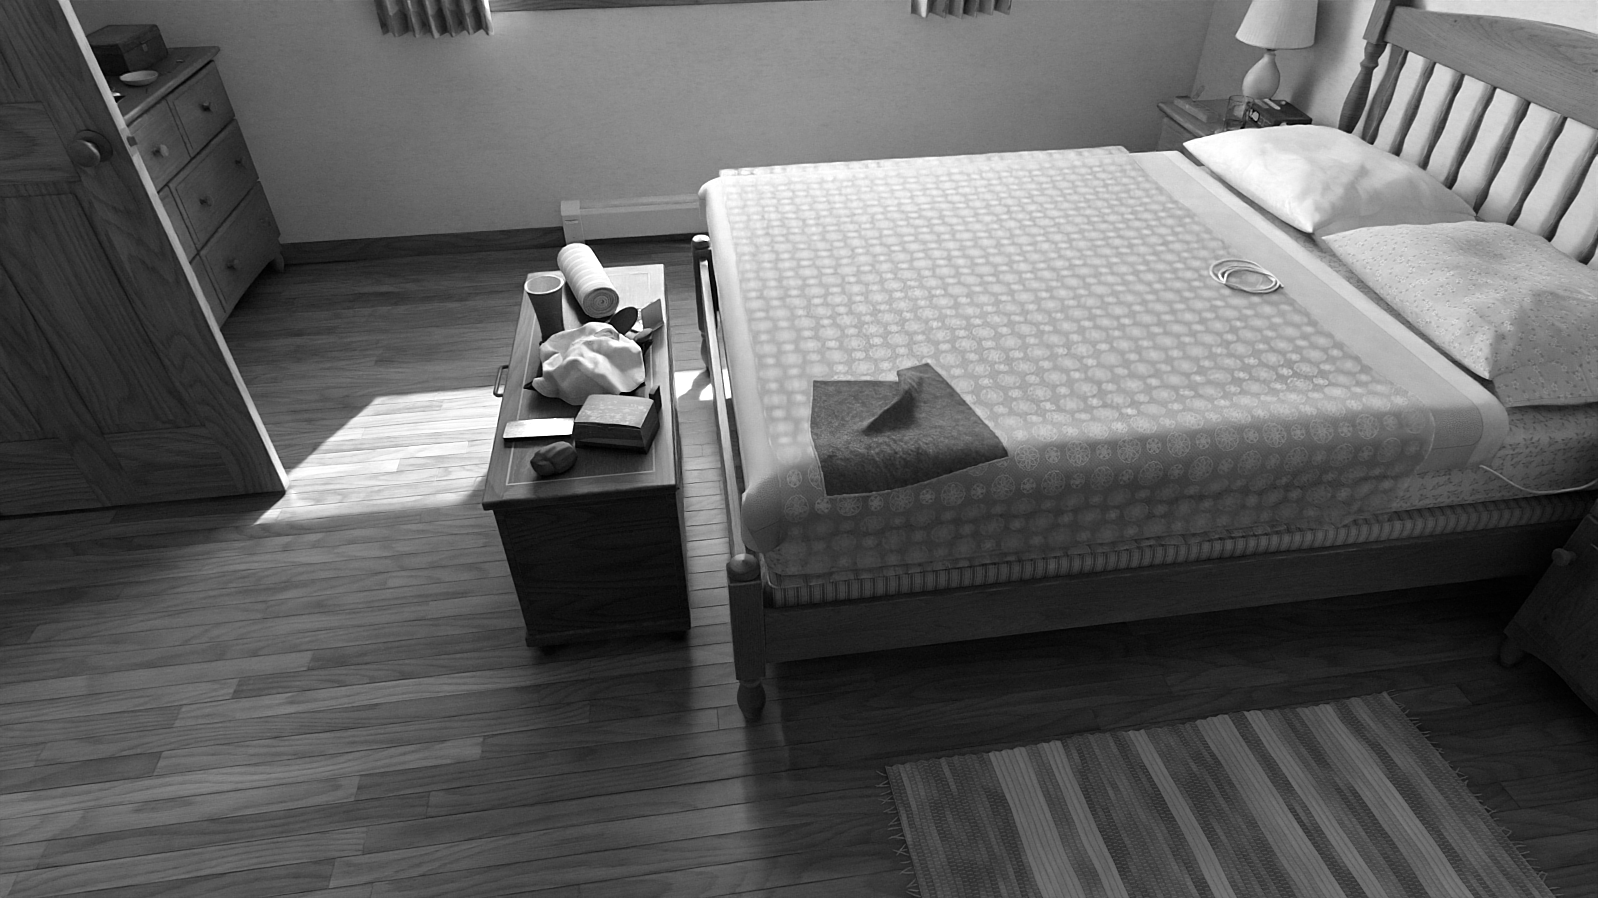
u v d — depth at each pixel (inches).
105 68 107.52
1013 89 139.11
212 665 79.57
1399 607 84.67
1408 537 72.70
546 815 68.56
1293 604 84.97
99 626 83.03
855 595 67.70
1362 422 65.10
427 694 77.16
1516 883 64.18
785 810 68.85
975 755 72.29
